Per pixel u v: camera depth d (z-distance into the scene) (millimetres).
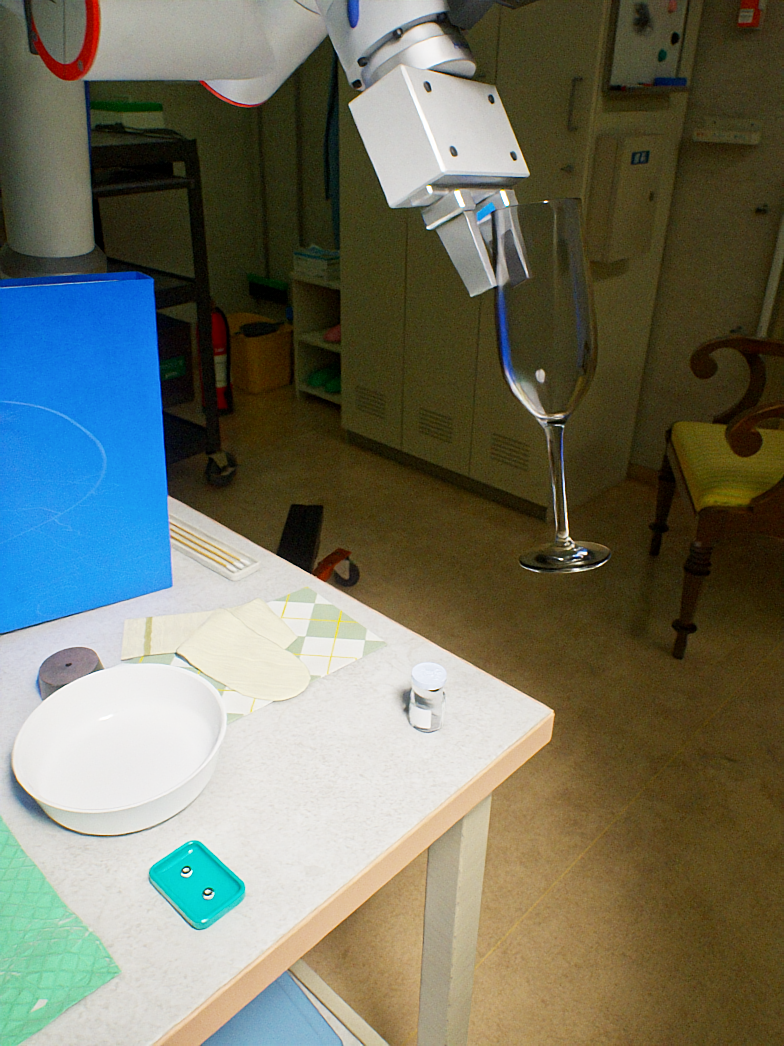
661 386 2776
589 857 1550
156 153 2272
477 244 493
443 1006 870
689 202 2521
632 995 1321
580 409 2574
